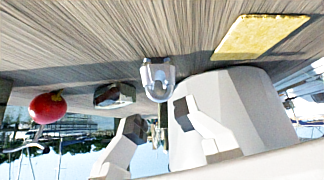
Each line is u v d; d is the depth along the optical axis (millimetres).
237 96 145
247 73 159
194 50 129
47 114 182
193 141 155
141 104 371
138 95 274
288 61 173
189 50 129
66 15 76
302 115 2286
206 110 155
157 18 87
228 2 78
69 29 87
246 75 157
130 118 88
